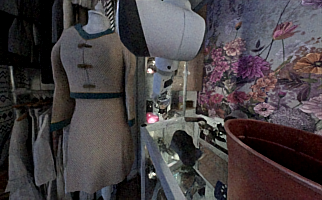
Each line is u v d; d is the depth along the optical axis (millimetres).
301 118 704
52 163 527
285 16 761
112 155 446
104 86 409
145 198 488
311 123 665
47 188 558
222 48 1253
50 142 555
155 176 374
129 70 454
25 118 534
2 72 545
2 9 378
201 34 148
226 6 1186
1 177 577
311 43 658
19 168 481
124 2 103
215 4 1319
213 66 1381
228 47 1183
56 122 390
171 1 179
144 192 480
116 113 468
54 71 373
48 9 502
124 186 859
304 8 678
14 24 425
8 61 454
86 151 403
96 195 706
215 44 1342
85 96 386
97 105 418
